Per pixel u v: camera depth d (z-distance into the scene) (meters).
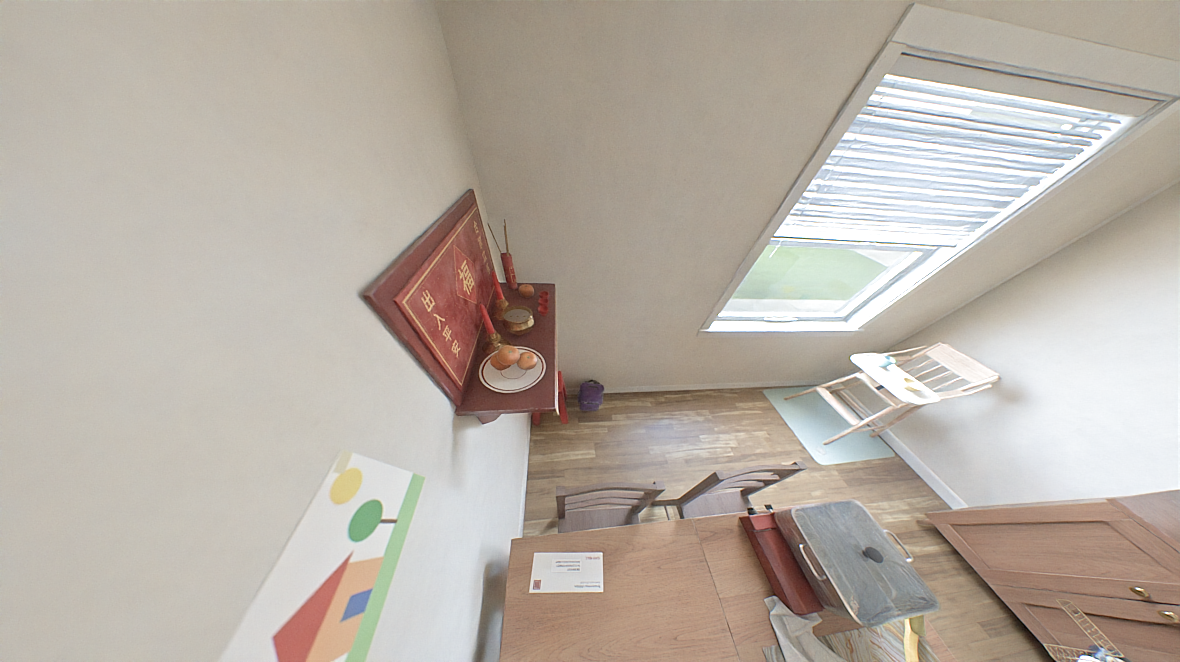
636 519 1.134
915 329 1.829
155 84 0.160
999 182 1.022
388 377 0.368
